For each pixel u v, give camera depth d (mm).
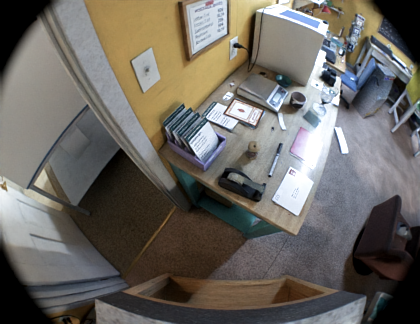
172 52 450
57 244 802
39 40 381
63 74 648
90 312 643
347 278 1041
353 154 1616
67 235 1038
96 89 302
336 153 1631
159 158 686
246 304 995
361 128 1779
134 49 337
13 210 560
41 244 629
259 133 690
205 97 775
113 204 1488
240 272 1212
